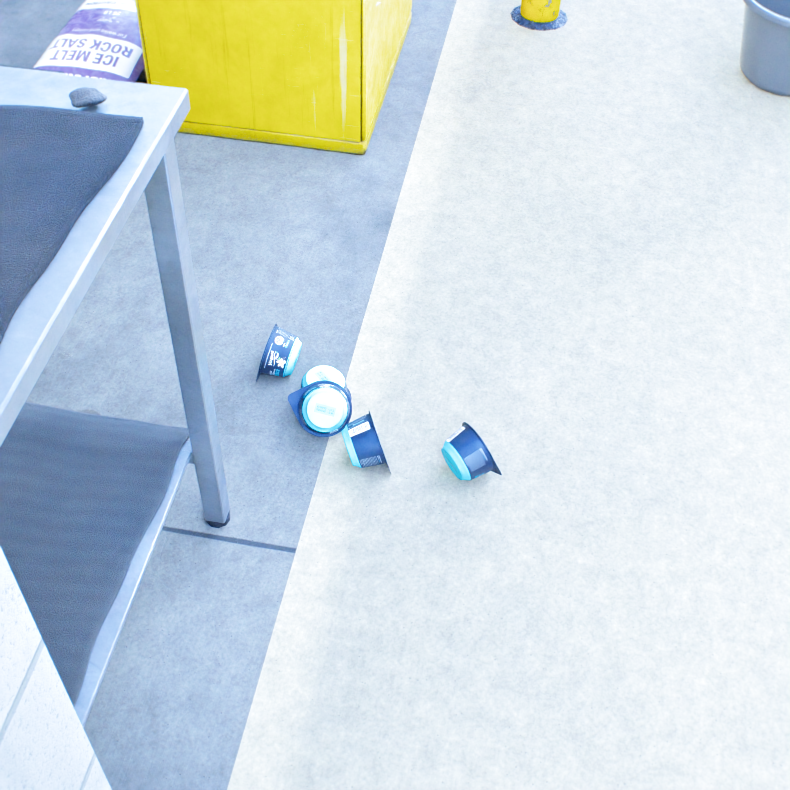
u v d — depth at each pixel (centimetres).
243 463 193.3
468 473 186.8
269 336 201.1
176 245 136.7
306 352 212.8
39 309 98.2
